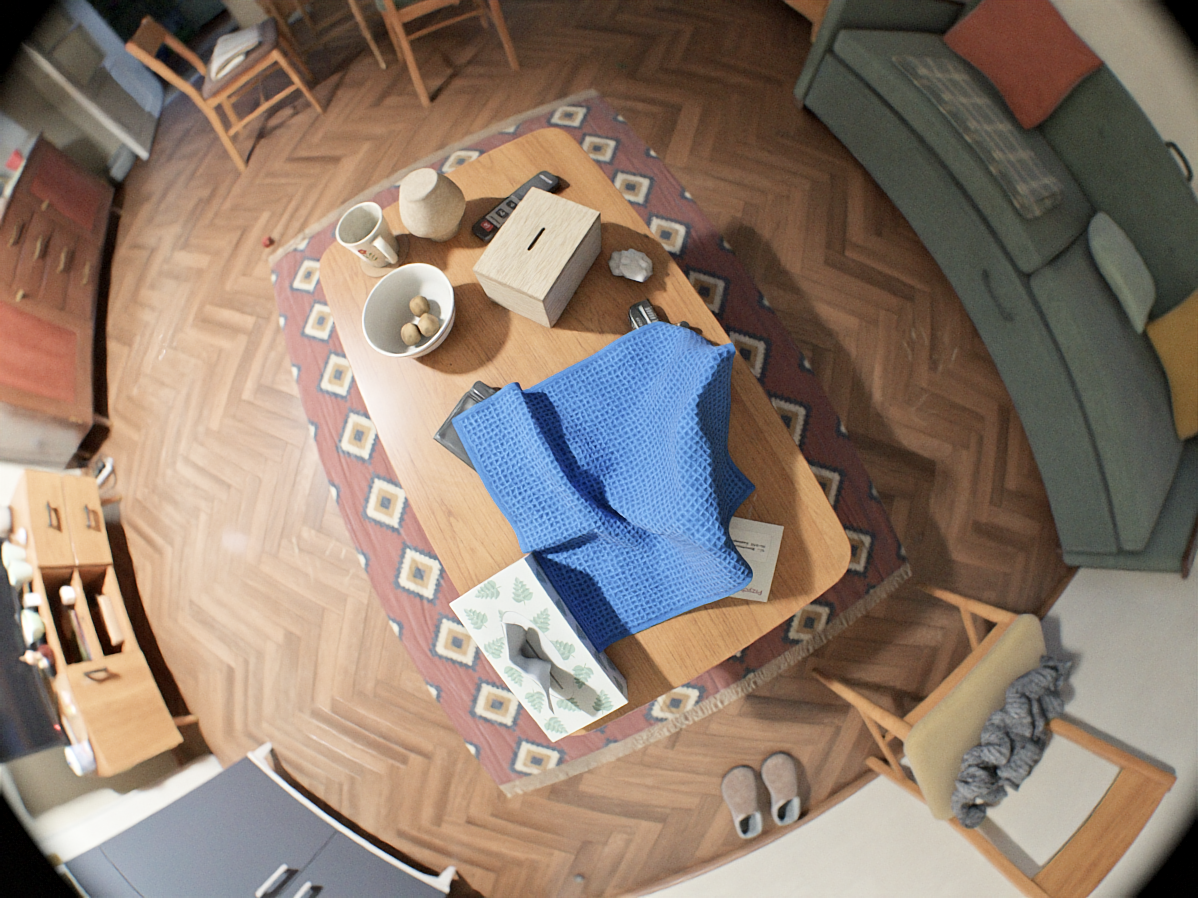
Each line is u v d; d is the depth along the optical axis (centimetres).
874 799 82.3
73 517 74.3
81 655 60.0
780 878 71.6
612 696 48.7
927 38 84.8
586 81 127.8
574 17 135.7
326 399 109.9
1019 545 103.1
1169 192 41.9
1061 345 77.0
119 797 47.9
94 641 65.3
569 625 50.2
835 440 107.9
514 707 98.1
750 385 61.8
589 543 58.1
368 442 108.1
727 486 58.8
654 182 119.3
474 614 50.3
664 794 94.3
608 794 94.4
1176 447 63.1
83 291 95.2
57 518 66.4
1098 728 44.0
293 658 99.2
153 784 57.8
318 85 133.1
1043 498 105.2
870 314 114.0
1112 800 22.4
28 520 52.8
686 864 89.6
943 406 110.0
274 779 81.5
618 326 63.1
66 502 72.7
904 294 115.2
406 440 60.7
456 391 61.7
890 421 109.3
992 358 112.4
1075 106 60.6
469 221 66.0
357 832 89.5
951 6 74.1
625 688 52.2
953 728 53.8
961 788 45.4
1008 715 47.8
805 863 72.9
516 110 125.5
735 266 115.3
